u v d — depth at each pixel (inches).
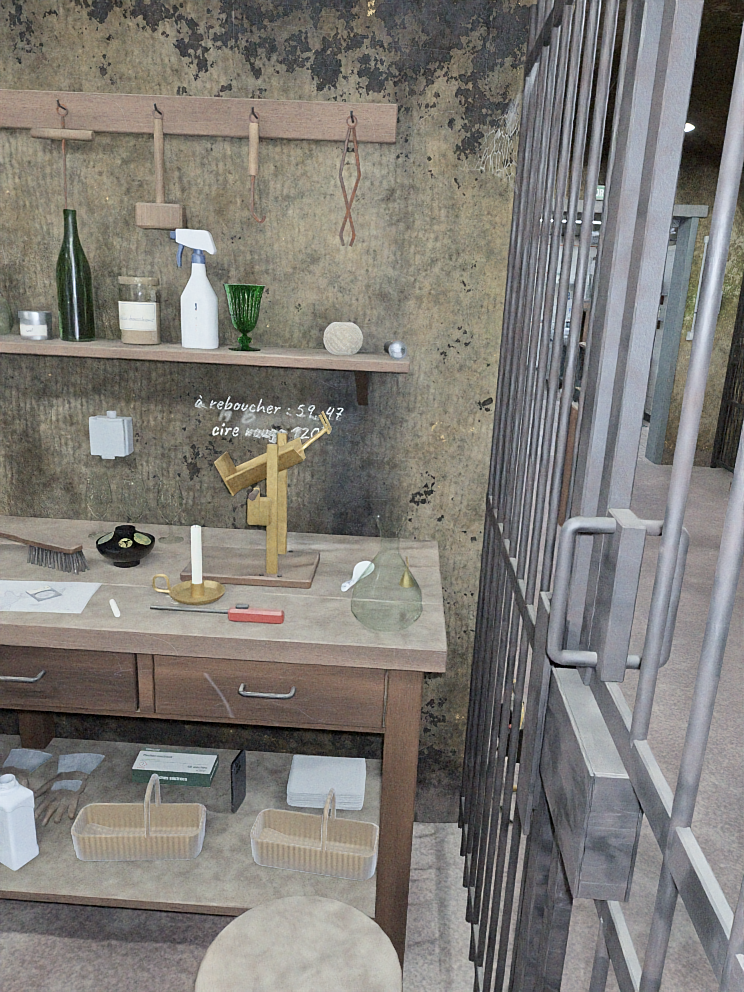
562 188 46.77
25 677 57.27
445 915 75.53
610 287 30.43
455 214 69.74
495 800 59.48
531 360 54.13
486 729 67.73
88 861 68.51
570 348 40.91
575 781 29.09
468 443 75.87
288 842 71.55
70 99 67.46
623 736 27.72
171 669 57.82
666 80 26.34
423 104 67.38
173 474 78.15
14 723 87.64
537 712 34.92
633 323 28.67
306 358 65.88
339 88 67.40
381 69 66.82
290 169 69.51
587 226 39.09
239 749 87.27
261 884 66.83
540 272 52.42
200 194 70.45
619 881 28.22
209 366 74.84
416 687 57.26
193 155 69.50
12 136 69.69
